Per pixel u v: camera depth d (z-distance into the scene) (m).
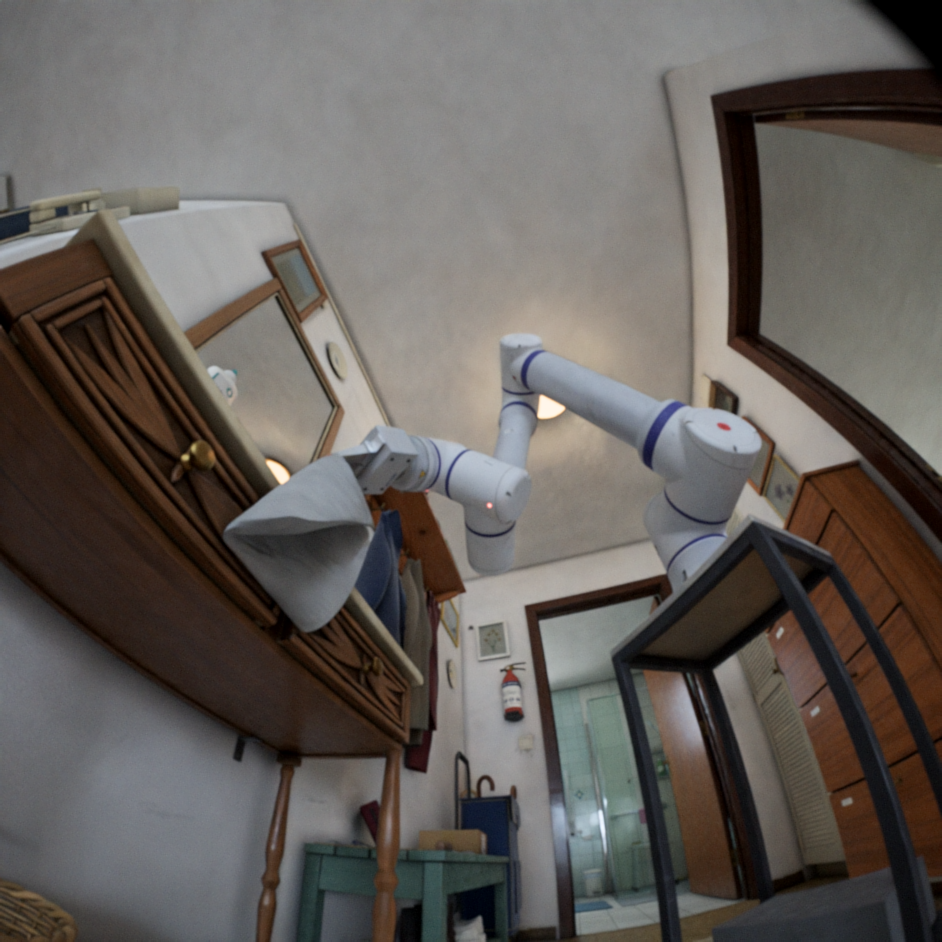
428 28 0.822
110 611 0.397
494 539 0.734
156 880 0.412
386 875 0.528
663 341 1.751
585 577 2.798
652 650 0.740
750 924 0.302
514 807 1.463
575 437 2.226
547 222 1.416
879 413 1.737
